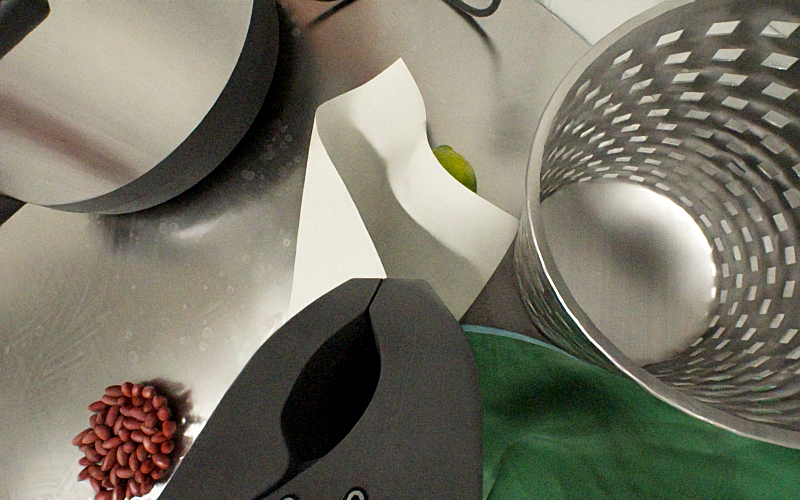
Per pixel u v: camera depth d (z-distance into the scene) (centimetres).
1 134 22.2
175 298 34.1
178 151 29.8
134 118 25.8
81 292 36.4
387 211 27.7
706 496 23.1
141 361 33.5
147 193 31.7
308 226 26.1
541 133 12.4
